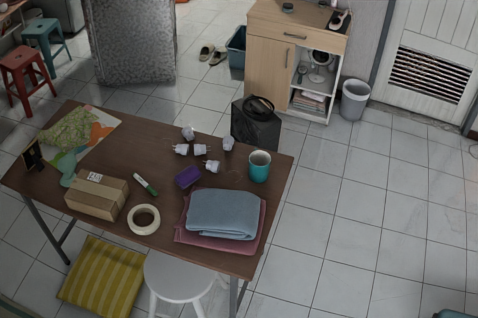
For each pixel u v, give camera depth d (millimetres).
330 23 2182
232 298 1442
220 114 2791
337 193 2352
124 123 1641
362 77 2752
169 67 2915
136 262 1916
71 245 2039
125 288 1809
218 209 1282
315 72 2677
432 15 2283
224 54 3248
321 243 2116
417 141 2685
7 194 2243
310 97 2679
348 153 2578
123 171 1464
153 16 2569
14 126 2672
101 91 2949
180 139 1585
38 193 1373
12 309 1723
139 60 2827
